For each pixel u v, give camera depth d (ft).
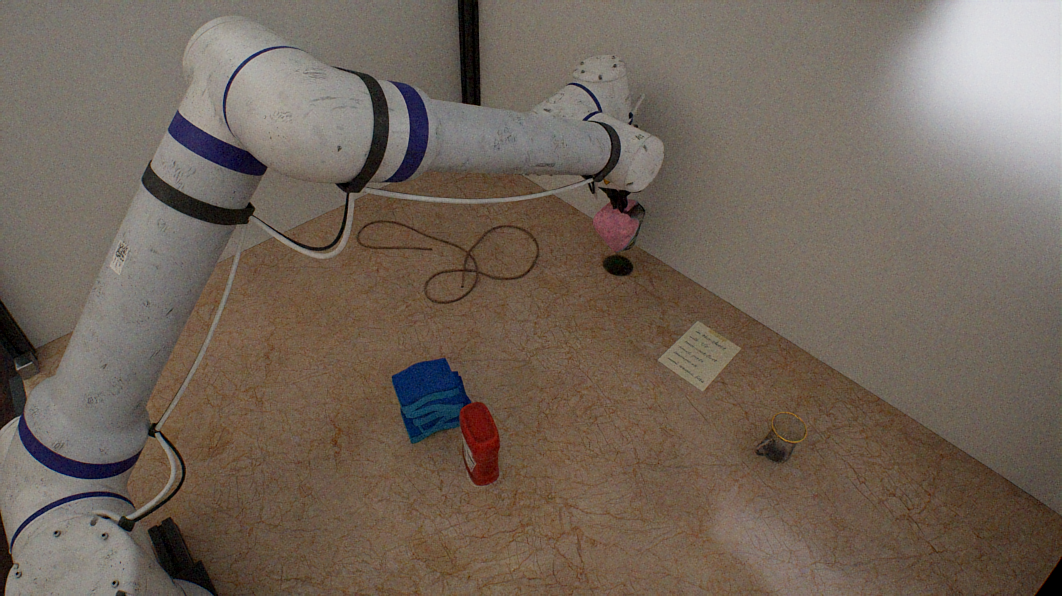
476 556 2.878
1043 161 2.366
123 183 3.901
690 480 3.170
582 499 3.110
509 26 4.892
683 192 4.161
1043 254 2.492
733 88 3.529
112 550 1.892
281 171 1.827
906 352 3.267
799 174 3.408
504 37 4.998
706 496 3.090
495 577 2.791
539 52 4.736
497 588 2.748
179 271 2.099
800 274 3.666
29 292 3.762
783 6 3.085
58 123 3.455
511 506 3.090
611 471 3.236
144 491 3.133
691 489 3.127
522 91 5.101
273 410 3.590
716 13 3.415
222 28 2.098
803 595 2.629
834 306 3.553
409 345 3.991
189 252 2.093
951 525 2.815
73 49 3.333
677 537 2.917
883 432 3.324
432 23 5.020
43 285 3.811
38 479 2.064
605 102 3.470
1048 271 2.495
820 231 3.441
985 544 2.691
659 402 3.589
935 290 3.001
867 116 2.962
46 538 1.904
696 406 3.556
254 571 2.804
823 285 3.562
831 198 3.304
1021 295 2.638
